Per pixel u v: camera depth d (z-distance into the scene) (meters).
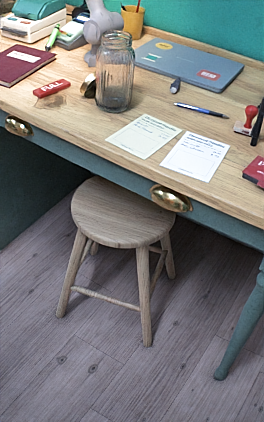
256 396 1.161
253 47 1.326
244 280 1.559
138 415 1.079
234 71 1.251
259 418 1.096
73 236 1.645
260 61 1.332
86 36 1.164
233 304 1.462
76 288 1.259
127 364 1.223
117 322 1.351
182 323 1.377
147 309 1.214
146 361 1.240
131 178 0.935
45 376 1.143
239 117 1.069
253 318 0.971
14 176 1.459
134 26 1.374
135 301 1.432
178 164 0.879
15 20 1.291
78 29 1.303
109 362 1.220
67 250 1.582
